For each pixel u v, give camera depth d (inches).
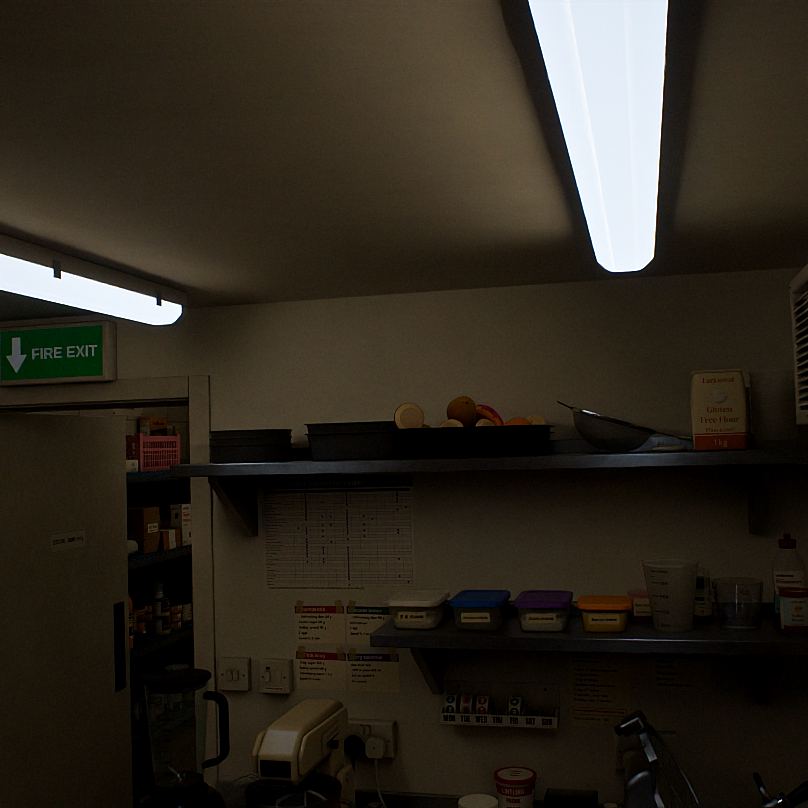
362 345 98.72
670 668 89.98
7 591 117.23
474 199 60.88
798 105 44.74
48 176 52.89
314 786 85.42
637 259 65.49
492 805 75.01
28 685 120.36
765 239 75.66
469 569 95.08
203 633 101.17
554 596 87.55
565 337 93.68
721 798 88.41
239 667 99.58
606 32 28.56
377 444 90.26
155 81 39.76
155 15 33.66
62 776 126.39
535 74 40.25
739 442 80.02
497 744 93.71
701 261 84.58
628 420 91.89
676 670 89.84
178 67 38.38
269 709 99.63
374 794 95.64
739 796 88.03
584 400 92.99
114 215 62.17
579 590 92.38
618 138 38.80
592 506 92.40
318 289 94.07
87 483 135.37
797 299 76.00
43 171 51.91
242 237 69.89
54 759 124.87
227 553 101.46
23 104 41.81
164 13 33.53
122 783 140.71
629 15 27.48
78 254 74.00
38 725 121.94
